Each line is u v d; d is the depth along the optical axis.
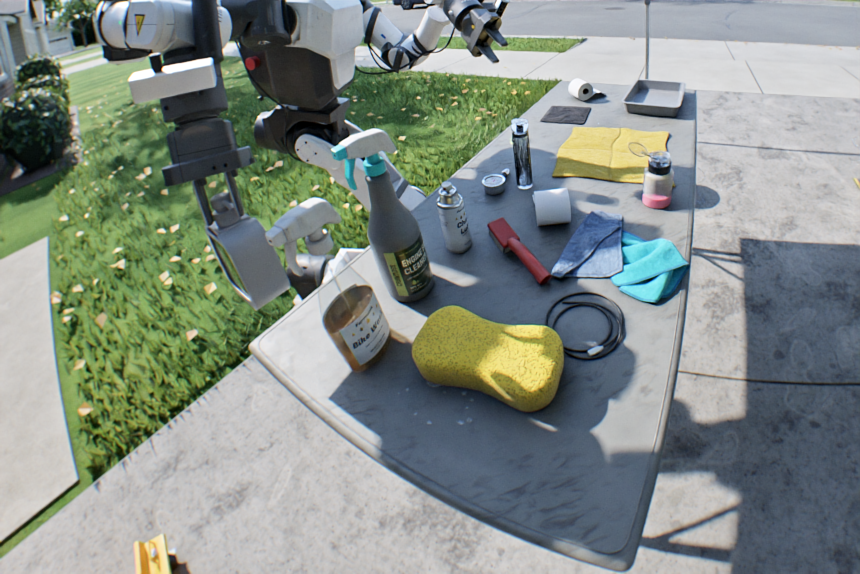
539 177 0.911
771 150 2.262
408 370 0.399
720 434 0.691
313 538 0.385
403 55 1.016
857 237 1.324
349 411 0.324
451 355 0.378
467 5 0.864
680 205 0.747
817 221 1.506
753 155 2.234
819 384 0.748
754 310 1.110
